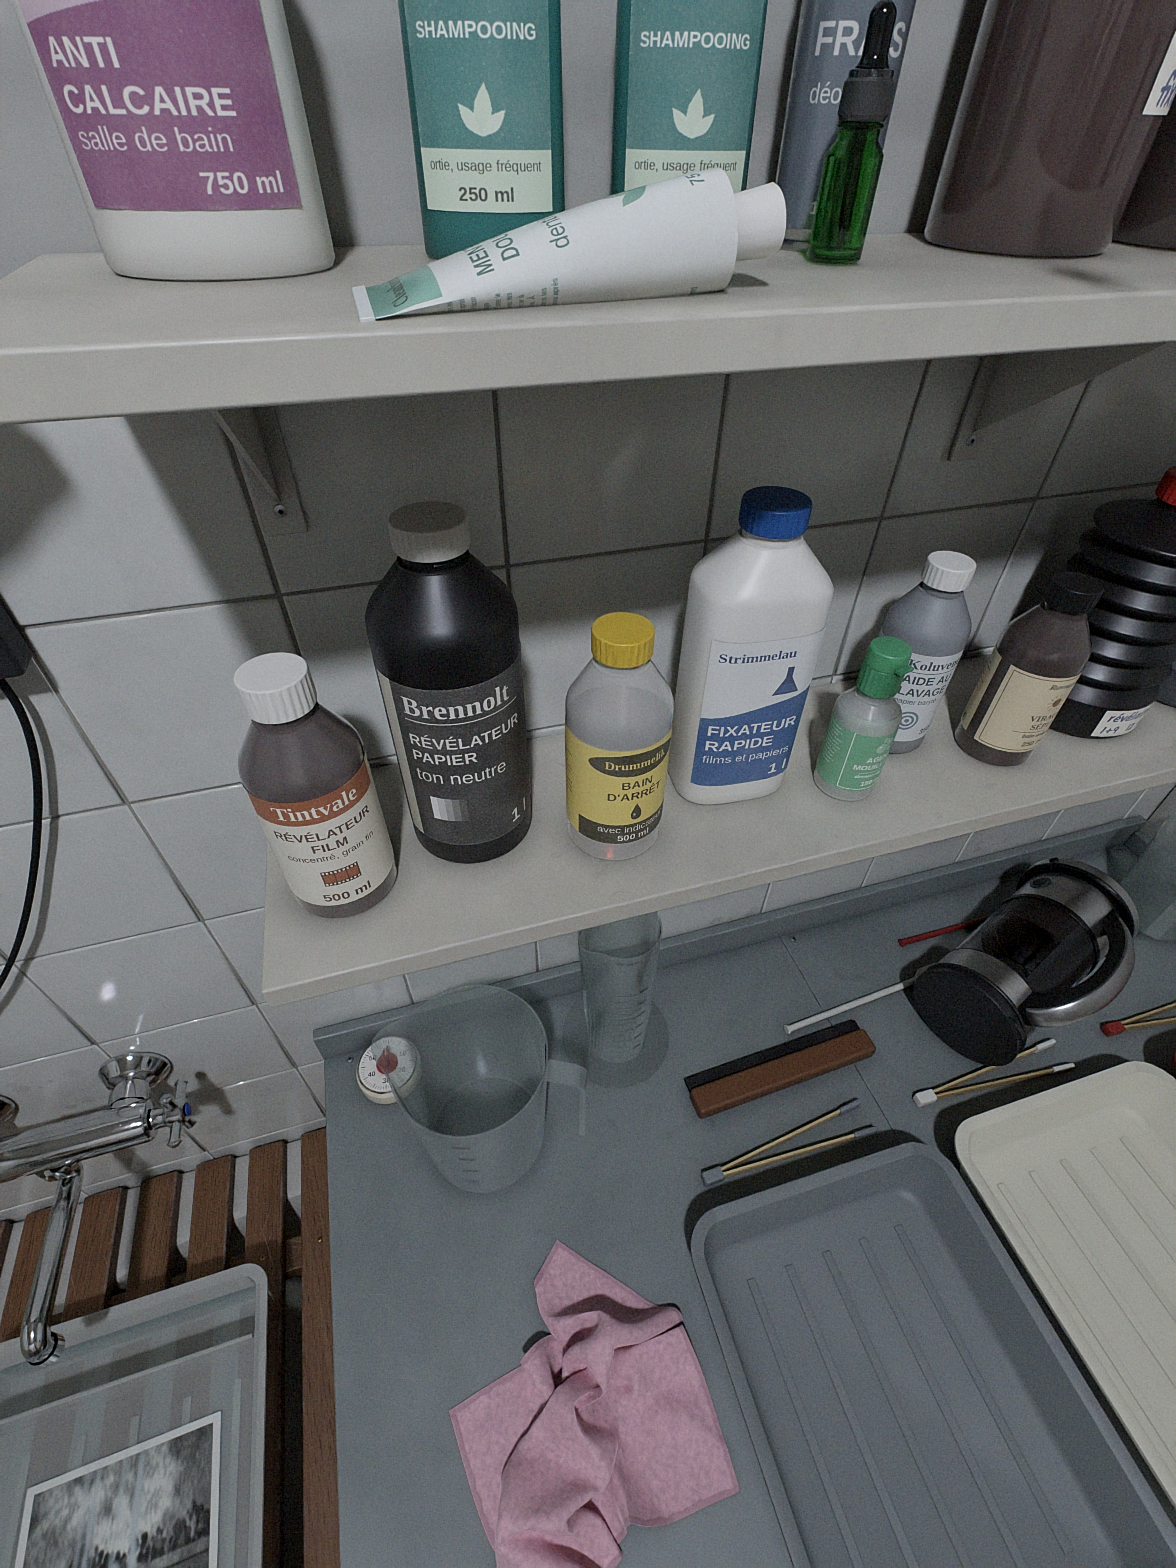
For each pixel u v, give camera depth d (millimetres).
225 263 272
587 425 447
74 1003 663
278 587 460
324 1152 938
